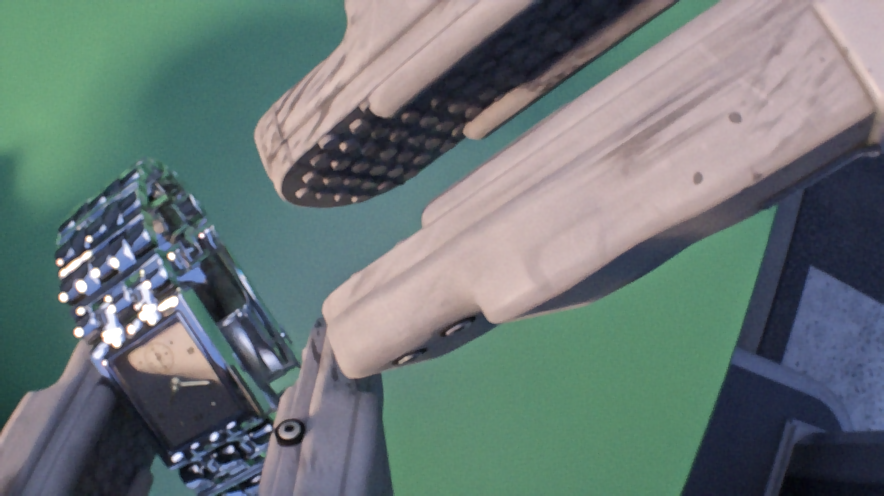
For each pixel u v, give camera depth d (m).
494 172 0.070
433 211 0.075
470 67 0.083
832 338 1.037
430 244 0.074
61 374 0.259
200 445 0.112
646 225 0.060
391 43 0.077
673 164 0.058
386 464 0.106
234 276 0.142
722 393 0.769
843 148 0.060
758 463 0.746
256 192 0.281
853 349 1.032
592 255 0.063
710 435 0.755
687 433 0.257
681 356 0.265
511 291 0.068
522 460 0.254
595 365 0.264
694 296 0.272
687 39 0.058
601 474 0.253
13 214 0.277
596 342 0.267
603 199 0.062
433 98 0.087
